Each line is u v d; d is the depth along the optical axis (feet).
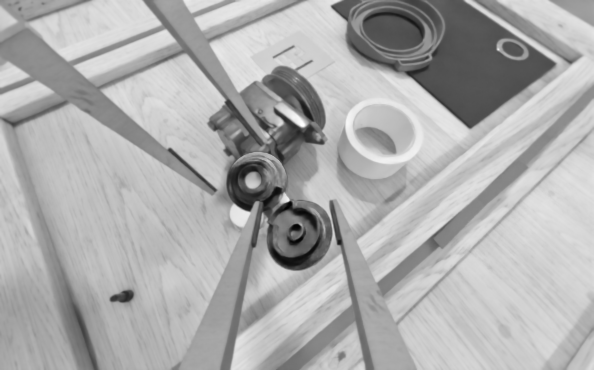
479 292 0.836
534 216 0.951
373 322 0.239
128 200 0.925
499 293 0.836
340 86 1.185
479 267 0.869
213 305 0.260
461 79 1.211
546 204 0.973
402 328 0.786
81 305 0.783
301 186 0.970
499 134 1.026
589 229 0.938
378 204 0.951
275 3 1.352
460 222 0.754
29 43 0.239
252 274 0.835
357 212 0.935
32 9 0.300
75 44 1.156
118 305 0.786
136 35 1.188
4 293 0.735
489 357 0.762
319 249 0.381
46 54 0.247
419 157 1.041
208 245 0.869
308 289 0.766
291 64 1.233
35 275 0.757
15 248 0.787
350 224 0.916
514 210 0.959
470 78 1.216
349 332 0.723
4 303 0.725
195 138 1.043
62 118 1.062
